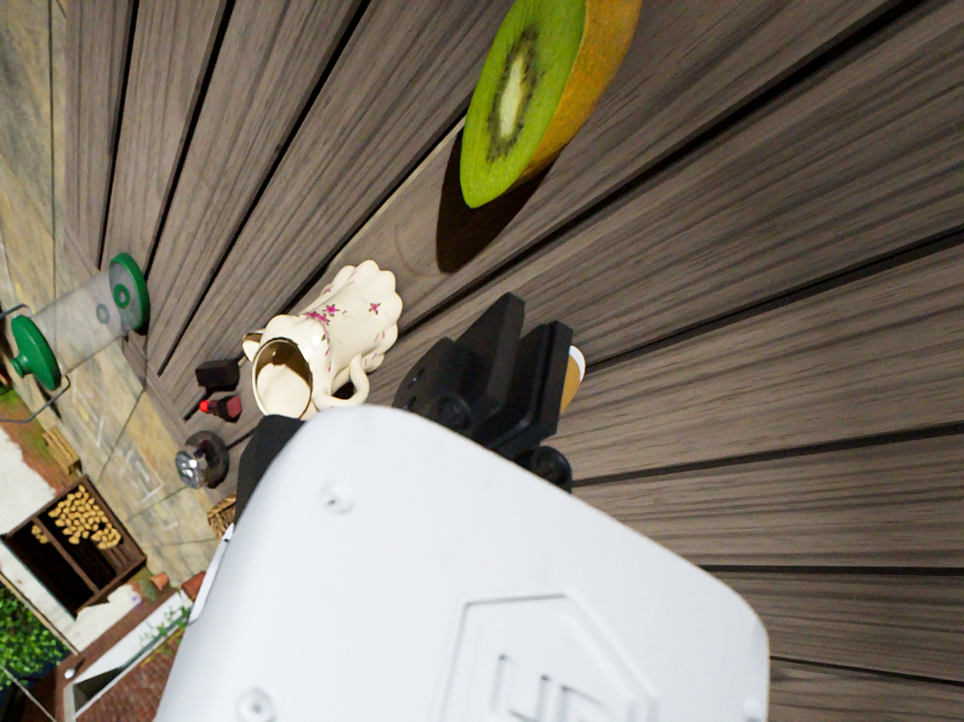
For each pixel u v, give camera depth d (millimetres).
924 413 128
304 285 265
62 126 1101
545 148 130
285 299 281
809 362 138
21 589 4607
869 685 182
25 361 381
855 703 190
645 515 204
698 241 139
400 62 164
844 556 162
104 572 4965
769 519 171
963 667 157
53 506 4458
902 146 106
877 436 142
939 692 167
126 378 1864
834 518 157
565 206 157
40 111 1128
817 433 147
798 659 200
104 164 327
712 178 129
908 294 118
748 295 139
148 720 2413
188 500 2325
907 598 156
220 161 250
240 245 279
